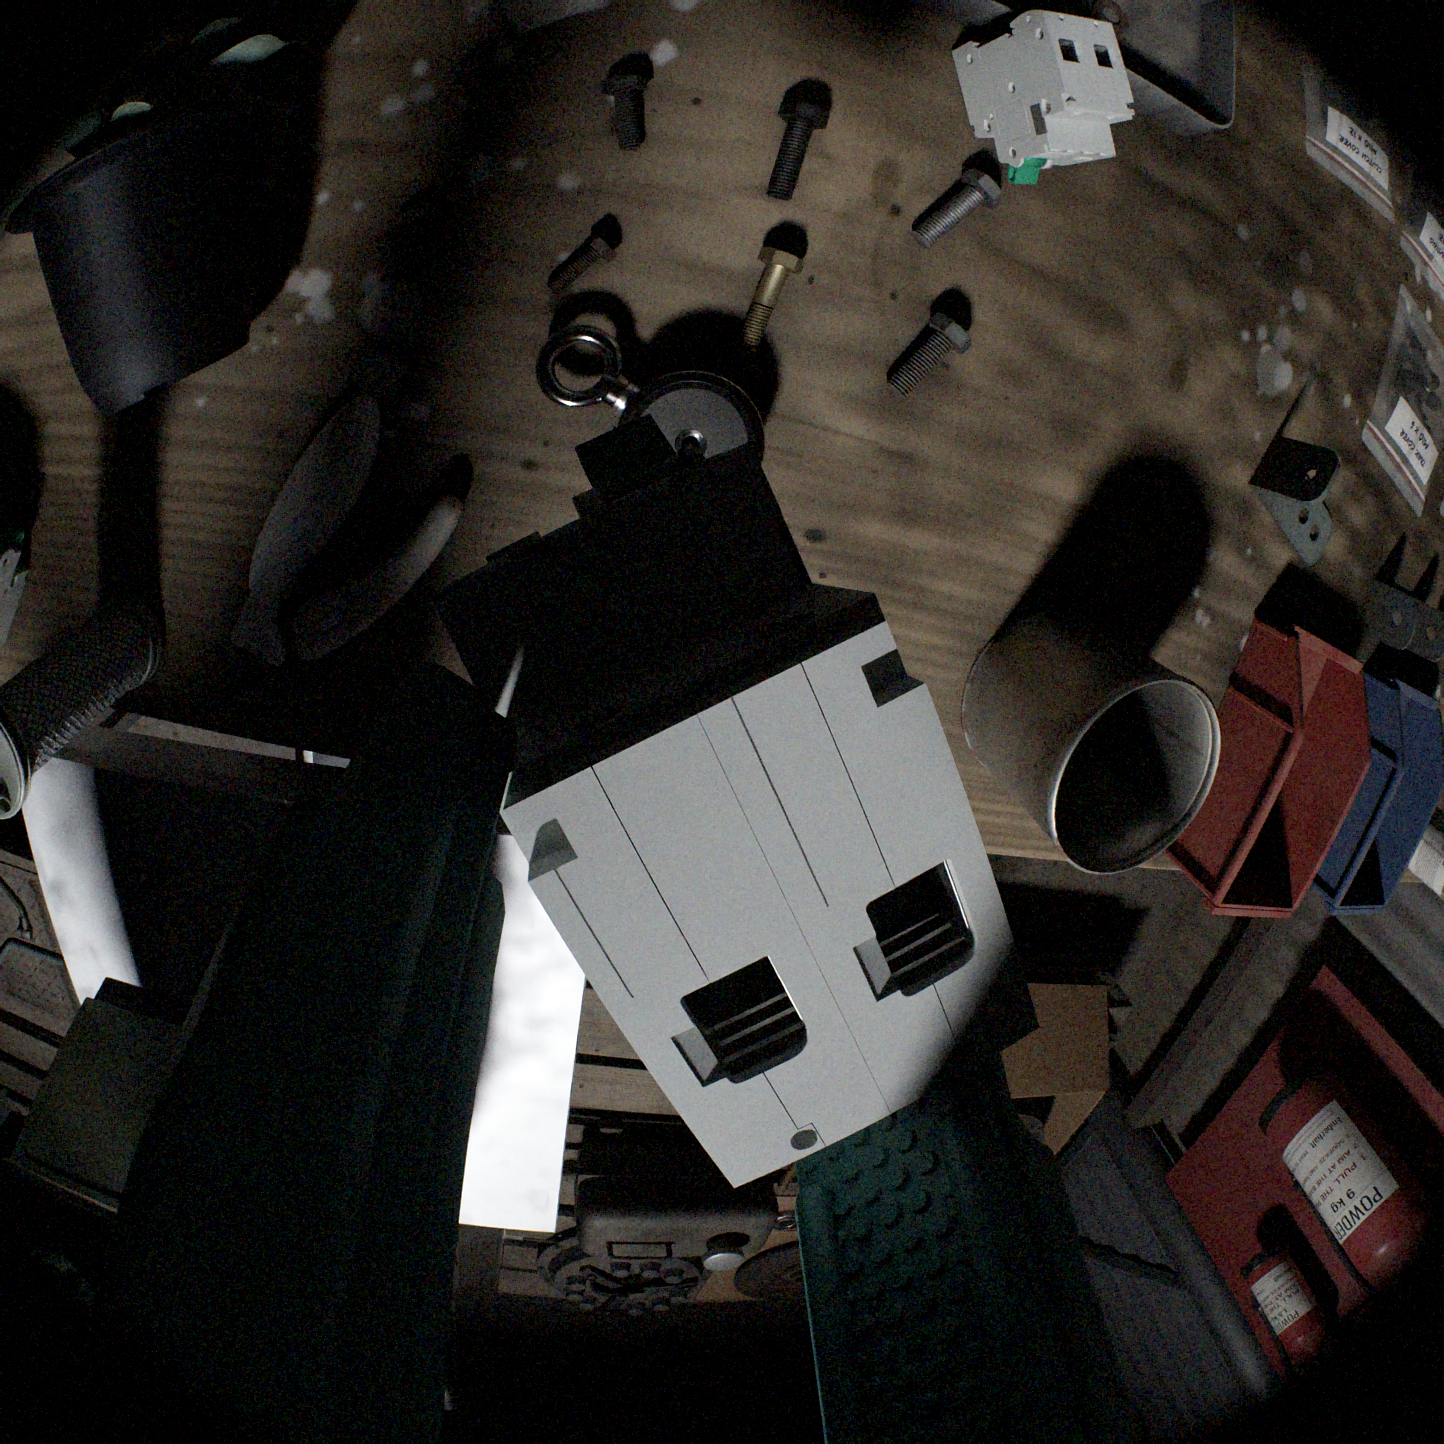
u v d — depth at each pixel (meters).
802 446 0.346
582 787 0.062
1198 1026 1.526
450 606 0.078
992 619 0.394
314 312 0.284
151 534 0.306
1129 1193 1.793
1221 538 0.397
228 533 0.315
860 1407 0.058
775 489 0.352
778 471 0.349
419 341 0.300
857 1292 0.071
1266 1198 1.119
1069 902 1.646
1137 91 0.263
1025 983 0.074
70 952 0.426
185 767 0.413
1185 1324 1.355
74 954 0.428
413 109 0.253
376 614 0.325
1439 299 0.348
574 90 0.263
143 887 0.417
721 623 0.083
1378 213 0.318
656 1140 1.334
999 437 0.356
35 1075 1.112
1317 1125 0.935
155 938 0.433
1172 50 0.268
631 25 0.252
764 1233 1.174
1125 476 0.374
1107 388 0.353
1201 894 1.739
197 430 0.293
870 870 0.068
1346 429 0.381
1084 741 0.427
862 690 0.064
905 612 0.385
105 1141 0.269
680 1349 2.397
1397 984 1.089
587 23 0.248
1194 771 0.347
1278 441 0.372
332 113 0.245
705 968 0.067
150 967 0.441
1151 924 1.740
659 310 0.313
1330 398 0.371
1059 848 0.333
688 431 0.308
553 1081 0.526
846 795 0.066
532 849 0.066
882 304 0.324
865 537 0.367
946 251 0.317
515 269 0.295
